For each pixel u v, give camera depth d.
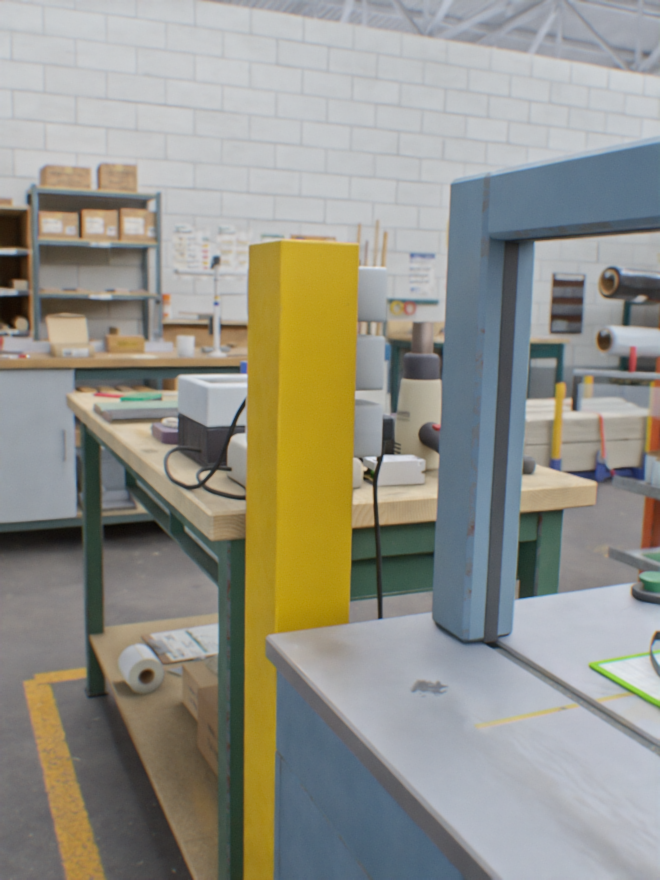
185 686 2.114
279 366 1.016
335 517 1.074
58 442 3.911
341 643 0.988
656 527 3.245
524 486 1.378
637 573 3.932
